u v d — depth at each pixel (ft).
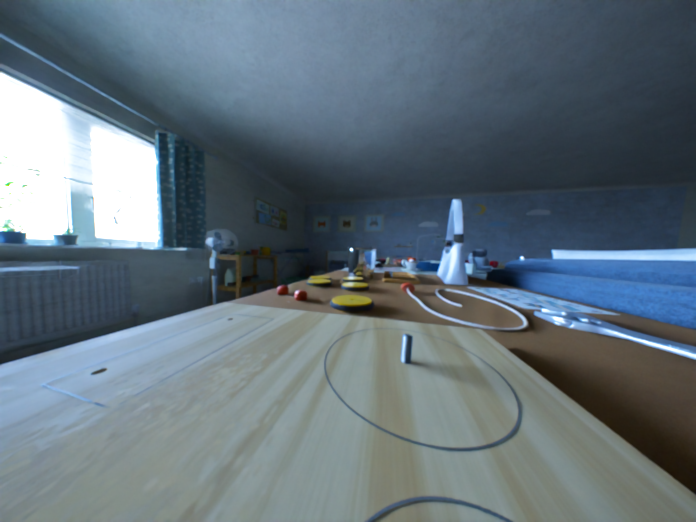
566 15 2.954
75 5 2.976
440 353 0.409
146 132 4.790
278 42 3.428
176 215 5.332
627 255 1.488
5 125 3.147
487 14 2.965
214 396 0.271
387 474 0.179
